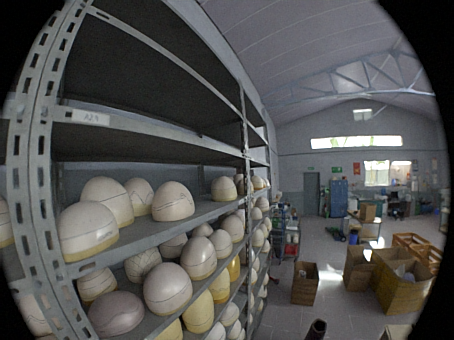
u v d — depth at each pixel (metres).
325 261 2.718
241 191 1.027
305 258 3.078
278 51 2.318
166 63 0.388
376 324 0.802
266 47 2.203
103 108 0.554
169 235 0.365
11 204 0.066
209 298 0.541
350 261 1.772
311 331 0.801
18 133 0.070
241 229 0.895
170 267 0.409
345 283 1.784
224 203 0.721
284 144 6.955
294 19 1.498
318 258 2.923
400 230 2.517
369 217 2.695
